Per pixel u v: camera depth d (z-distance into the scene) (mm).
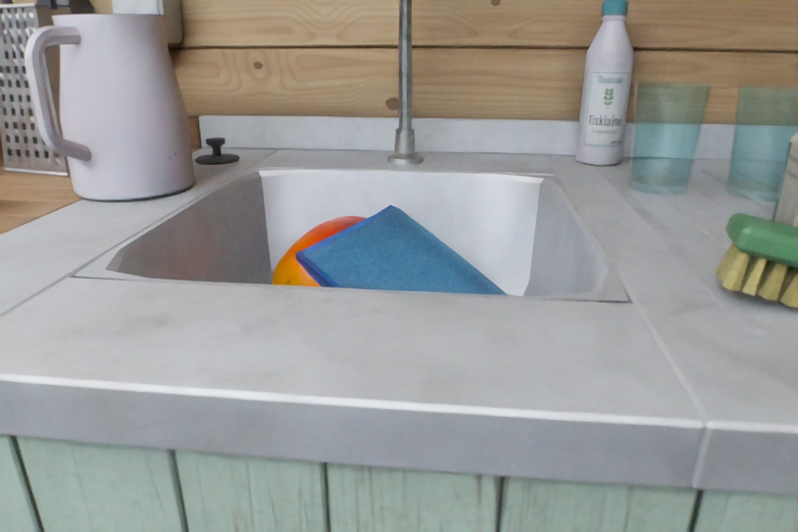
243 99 839
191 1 798
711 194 603
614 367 290
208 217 609
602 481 264
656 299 365
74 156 543
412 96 811
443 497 302
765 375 283
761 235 334
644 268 414
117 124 550
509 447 263
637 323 335
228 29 806
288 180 722
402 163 747
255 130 839
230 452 282
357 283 559
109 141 554
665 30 746
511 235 713
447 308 354
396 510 309
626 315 345
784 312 348
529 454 263
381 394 269
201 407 274
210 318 341
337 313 347
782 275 343
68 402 282
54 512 339
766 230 335
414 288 599
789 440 246
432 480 299
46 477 330
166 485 321
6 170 717
